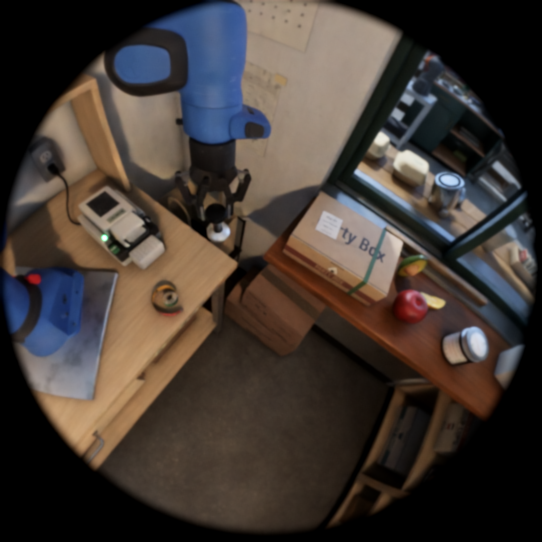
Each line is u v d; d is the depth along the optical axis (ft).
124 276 1.928
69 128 1.862
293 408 4.333
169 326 1.825
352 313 2.016
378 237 2.108
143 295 1.891
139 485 3.226
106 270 1.916
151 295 1.905
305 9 1.367
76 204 2.136
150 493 3.202
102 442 1.559
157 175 3.311
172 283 1.988
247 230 3.896
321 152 2.182
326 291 2.064
